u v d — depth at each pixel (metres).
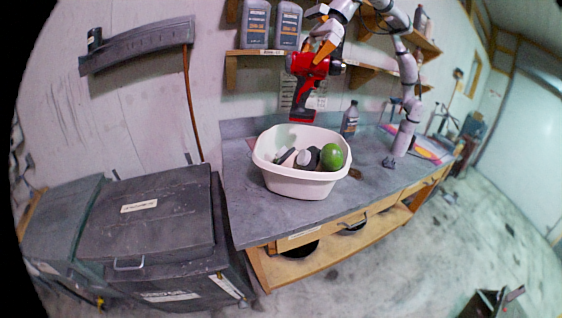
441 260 1.193
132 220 0.346
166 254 0.326
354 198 0.578
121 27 0.253
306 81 0.425
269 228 0.446
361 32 0.728
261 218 0.470
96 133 0.403
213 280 0.490
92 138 0.395
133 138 0.549
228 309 0.812
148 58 0.413
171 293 0.444
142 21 0.301
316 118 0.986
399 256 1.265
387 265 1.197
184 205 0.448
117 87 0.387
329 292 1.012
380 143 0.980
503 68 1.729
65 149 0.277
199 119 0.690
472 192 2.137
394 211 1.432
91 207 0.330
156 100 0.533
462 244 1.317
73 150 0.324
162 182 0.504
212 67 0.586
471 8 0.861
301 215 0.497
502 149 2.182
